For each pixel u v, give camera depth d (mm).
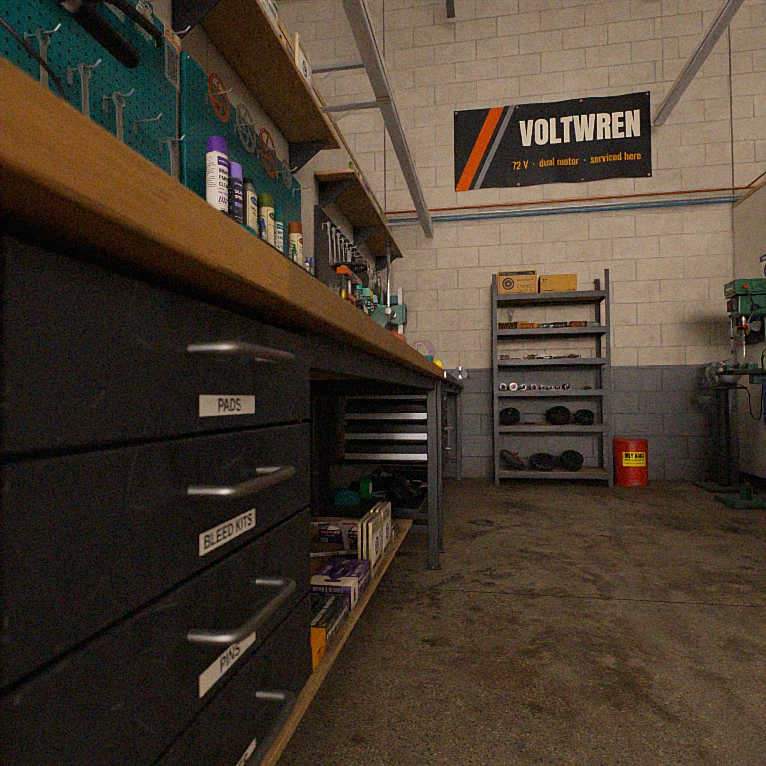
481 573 2366
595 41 5104
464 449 5226
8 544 246
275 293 482
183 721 385
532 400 5125
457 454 5075
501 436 5168
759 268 4394
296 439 624
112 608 313
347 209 3446
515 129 5208
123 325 326
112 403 316
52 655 270
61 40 1135
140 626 339
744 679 1463
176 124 1603
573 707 1338
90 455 298
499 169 5222
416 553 2681
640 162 5000
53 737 270
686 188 4932
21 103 217
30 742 256
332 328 697
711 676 1480
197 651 405
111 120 1286
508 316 5184
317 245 2902
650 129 4993
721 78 4902
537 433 5110
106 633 311
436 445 2450
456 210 5297
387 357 1193
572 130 5116
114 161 272
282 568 576
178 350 385
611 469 4588
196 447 407
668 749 1176
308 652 656
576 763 1133
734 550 2683
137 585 336
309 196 2838
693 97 4940
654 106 4997
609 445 4595
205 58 1779
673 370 4913
